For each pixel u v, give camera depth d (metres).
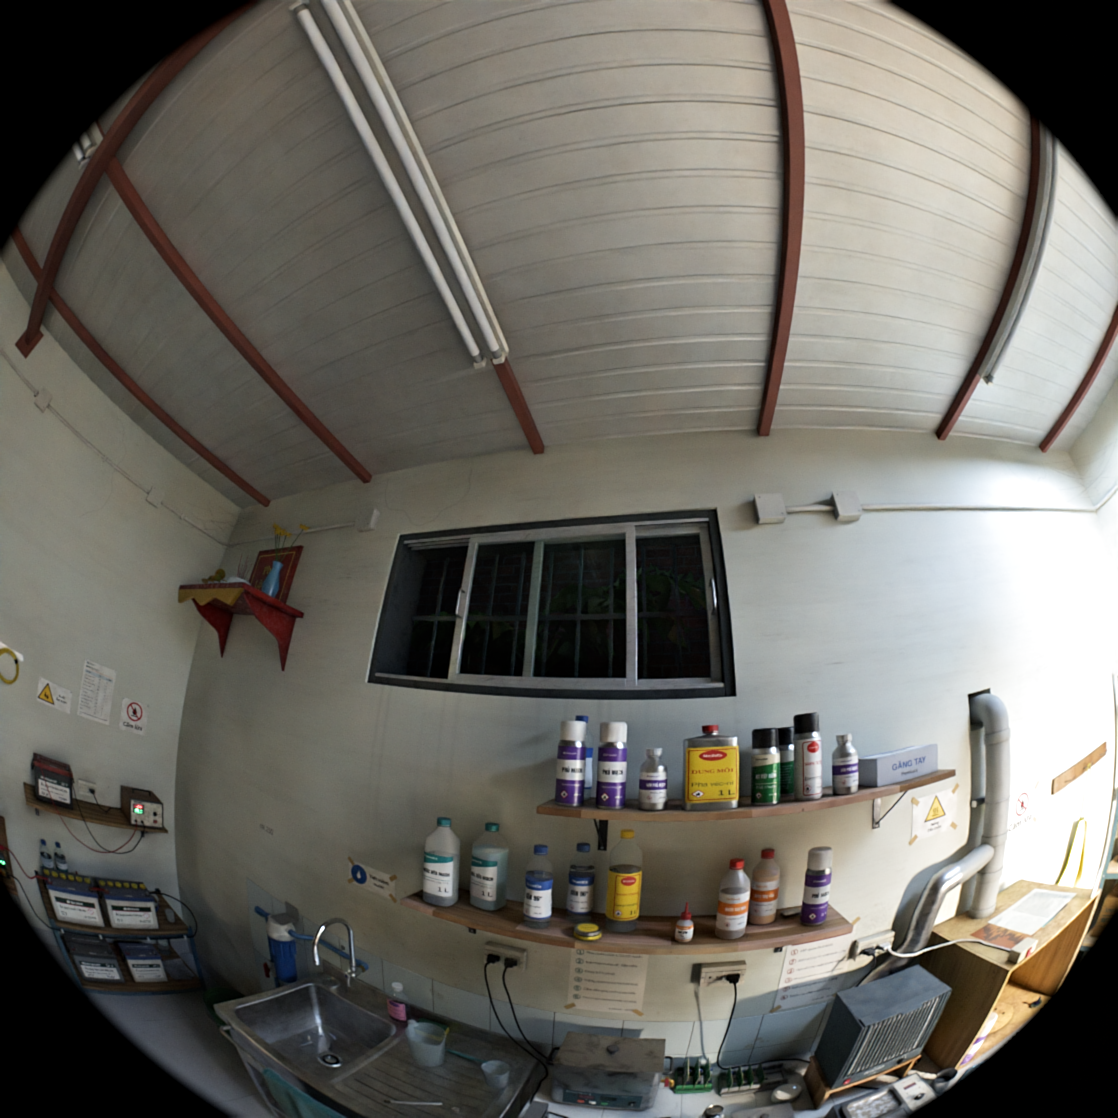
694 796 0.710
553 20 0.219
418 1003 0.664
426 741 1.090
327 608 1.412
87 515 0.906
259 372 1.031
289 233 0.636
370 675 1.245
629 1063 0.391
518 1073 0.426
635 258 0.797
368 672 1.251
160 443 1.323
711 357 1.058
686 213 0.664
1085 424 0.629
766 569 1.082
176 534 1.493
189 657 1.524
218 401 1.163
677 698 1.000
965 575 0.876
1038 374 0.630
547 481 1.412
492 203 0.668
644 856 0.823
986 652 0.755
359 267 0.789
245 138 0.313
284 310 0.865
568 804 0.764
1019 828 0.447
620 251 0.785
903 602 0.918
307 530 1.626
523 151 0.543
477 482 1.494
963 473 1.010
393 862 0.927
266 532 1.767
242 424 1.308
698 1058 0.431
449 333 1.028
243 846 1.011
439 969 0.733
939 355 0.806
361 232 0.692
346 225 0.664
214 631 1.570
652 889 0.775
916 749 0.620
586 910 0.719
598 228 0.728
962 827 0.565
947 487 1.012
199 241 0.535
